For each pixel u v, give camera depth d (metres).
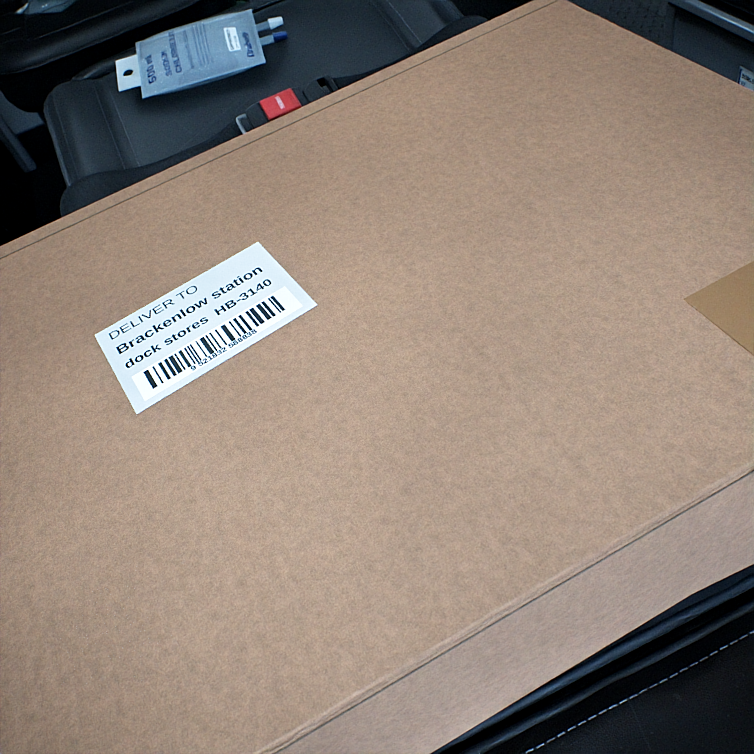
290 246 0.387
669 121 0.382
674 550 0.275
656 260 0.321
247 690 0.240
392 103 0.457
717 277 0.307
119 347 0.364
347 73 0.810
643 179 0.357
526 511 0.258
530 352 0.304
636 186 0.355
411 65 0.482
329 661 0.239
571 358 0.297
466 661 0.254
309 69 0.819
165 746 0.234
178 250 0.407
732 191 0.338
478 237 0.358
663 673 0.437
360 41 0.834
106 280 0.404
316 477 0.287
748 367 0.275
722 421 0.263
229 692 0.240
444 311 0.330
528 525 0.254
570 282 0.324
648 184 0.354
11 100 1.325
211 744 0.231
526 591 0.239
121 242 0.425
